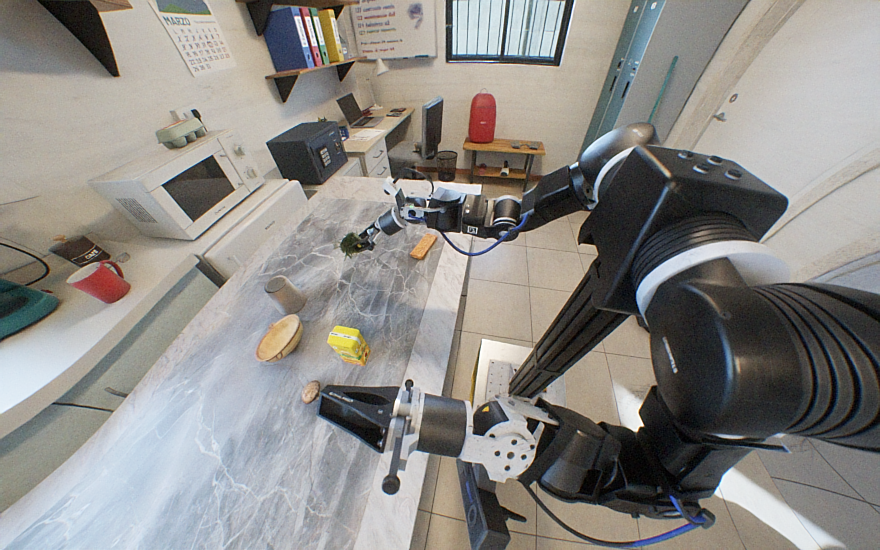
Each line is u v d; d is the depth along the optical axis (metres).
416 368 0.508
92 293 0.484
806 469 0.865
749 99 1.081
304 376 0.499
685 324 0.135
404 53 2.017
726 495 0.831
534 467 0.218
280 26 1.165
